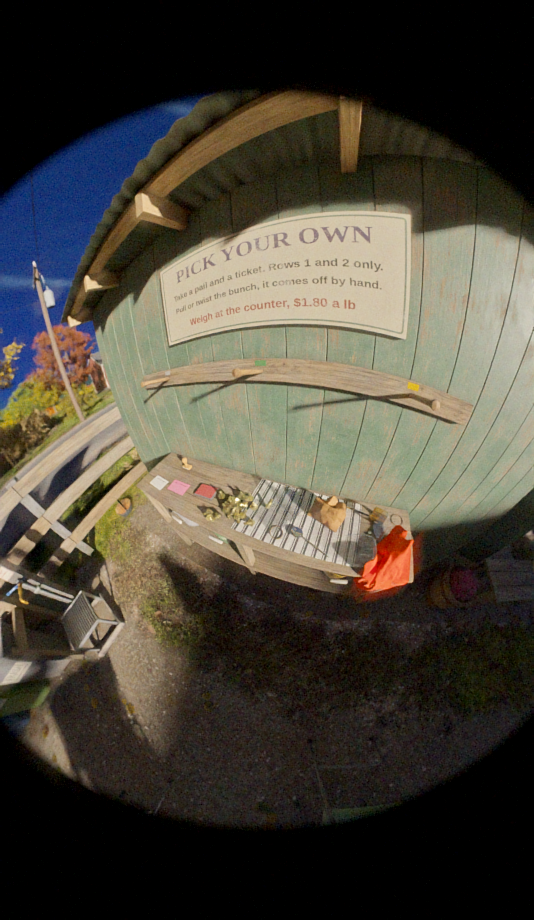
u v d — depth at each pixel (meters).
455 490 0.445
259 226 0.188
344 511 0.626
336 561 0.524
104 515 1.572
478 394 0.235
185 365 0.647
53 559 0.656
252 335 0.477
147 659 0.513
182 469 0.983
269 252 0.250
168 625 0.791
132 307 0.494
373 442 0.542
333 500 0.677
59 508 0.804
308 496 0.781
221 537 0.939
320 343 0.419
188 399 0.769
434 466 0.458
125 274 0.355
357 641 0.648
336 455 0.646
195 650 0.662
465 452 0.352
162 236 0.224
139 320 0.542
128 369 0.799
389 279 0.196
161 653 0.586
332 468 0.691
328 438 0.616
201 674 0.512
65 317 0.419
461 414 0.293
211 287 0.372
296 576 0.831
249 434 0.758
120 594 0.897
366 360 0.392
